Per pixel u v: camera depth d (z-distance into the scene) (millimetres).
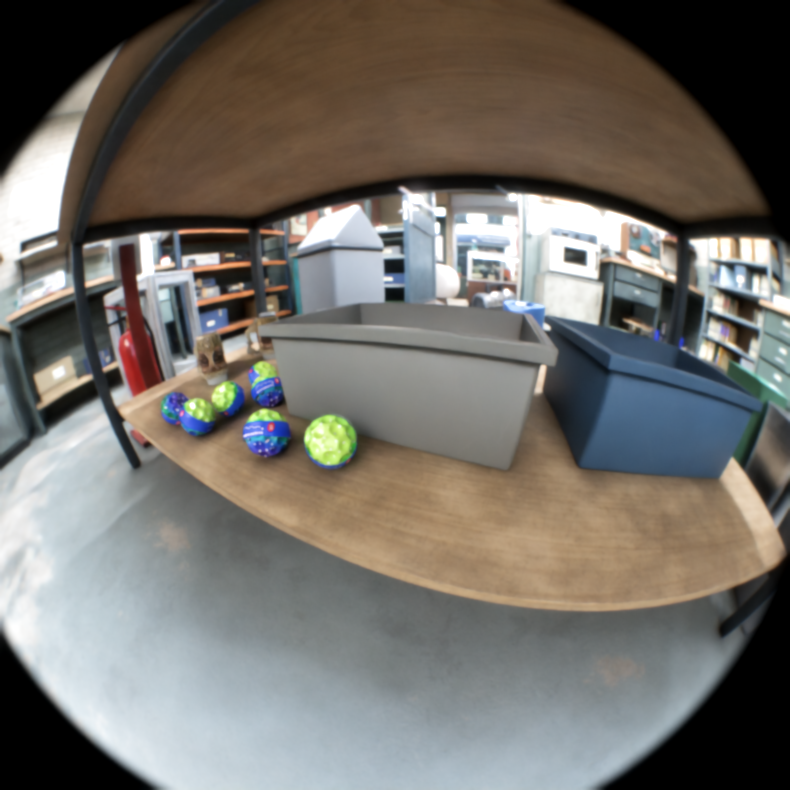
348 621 309
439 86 186
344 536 239
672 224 295
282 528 257
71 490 440
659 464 232
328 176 563
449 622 298
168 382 697
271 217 831
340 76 165
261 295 1025
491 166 455
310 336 341
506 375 256
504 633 263
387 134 351
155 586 297
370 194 673
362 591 357
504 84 147
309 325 336
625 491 235
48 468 490
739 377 196
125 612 221
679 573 106
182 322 1917
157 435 405
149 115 103
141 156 186
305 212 785
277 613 311
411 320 577
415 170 542
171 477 584
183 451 362
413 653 259
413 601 337
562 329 367
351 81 179
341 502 280
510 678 195
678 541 138
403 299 2957
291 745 119
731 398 124
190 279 1005
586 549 185
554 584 163
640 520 189
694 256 1023
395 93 213
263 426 321
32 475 414
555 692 150
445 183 578
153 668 155
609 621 213
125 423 868
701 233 199
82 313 366
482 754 96
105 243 1060
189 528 442
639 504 209
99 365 452
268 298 2880
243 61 89
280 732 135
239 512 502
